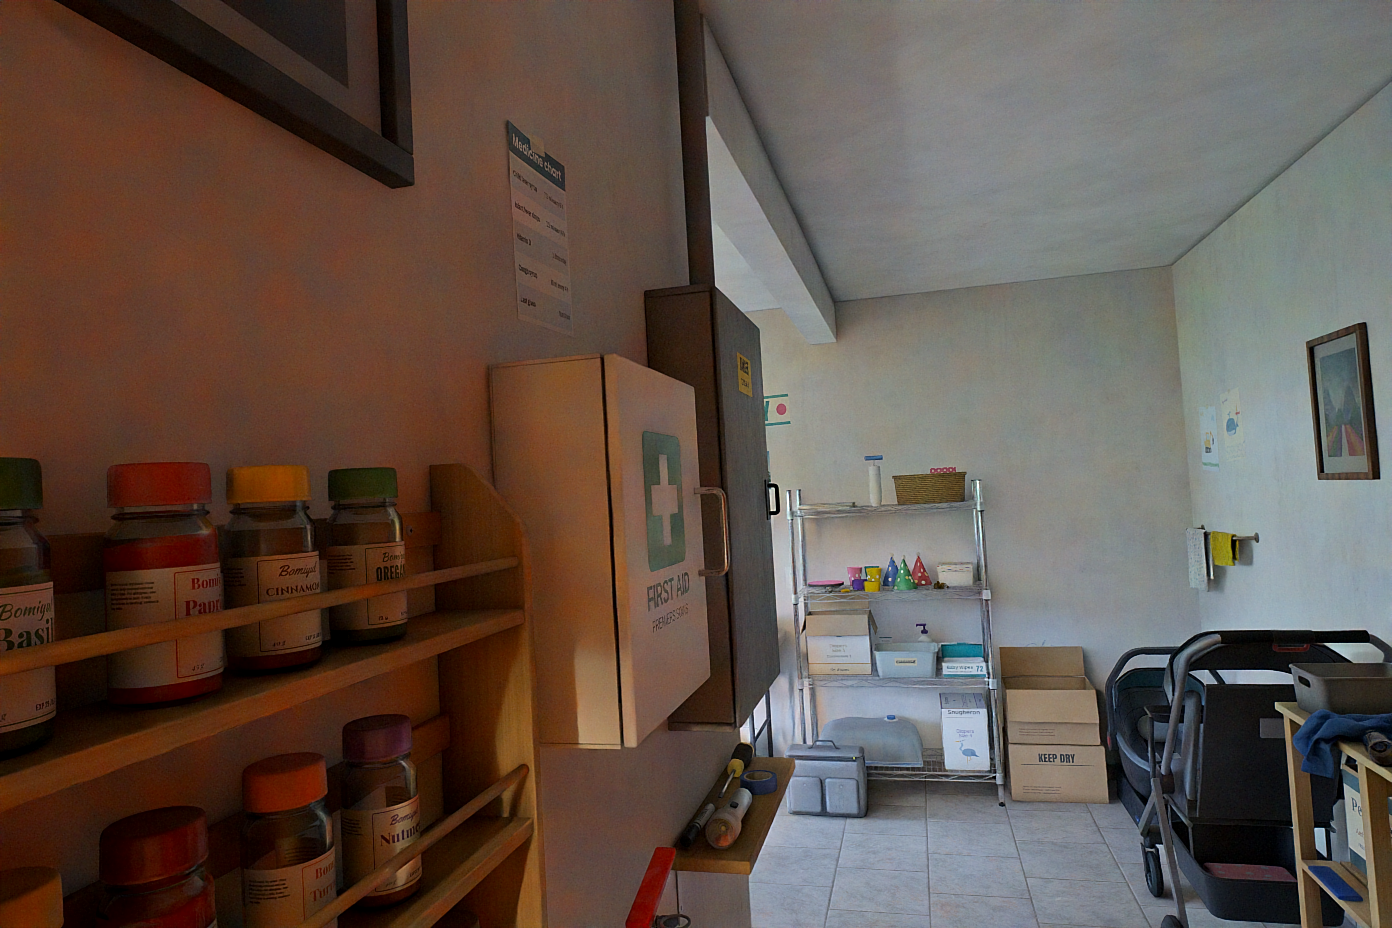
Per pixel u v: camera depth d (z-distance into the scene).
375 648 0.485
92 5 0.389
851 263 3.749
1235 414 3.448
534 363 0.747
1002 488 4.294
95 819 0.380
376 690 0.578
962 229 3.331
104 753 0.305
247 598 0.419
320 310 0.548
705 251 1.383
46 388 0.371
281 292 0.515
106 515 0.394
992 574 4.295
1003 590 4.280
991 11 1.783
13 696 0.291
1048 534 4.235
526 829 0.614
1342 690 1.929
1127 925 2.803
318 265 0.549
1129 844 3.408
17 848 0.347
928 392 4.397
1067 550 4.211
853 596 4.075
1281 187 2.901
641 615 0.749
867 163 2.590
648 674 0.757
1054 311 4.257
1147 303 4.153
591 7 1.097
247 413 0.482
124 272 0.412
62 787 0.290
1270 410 3.112
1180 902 2.454
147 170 0.428
